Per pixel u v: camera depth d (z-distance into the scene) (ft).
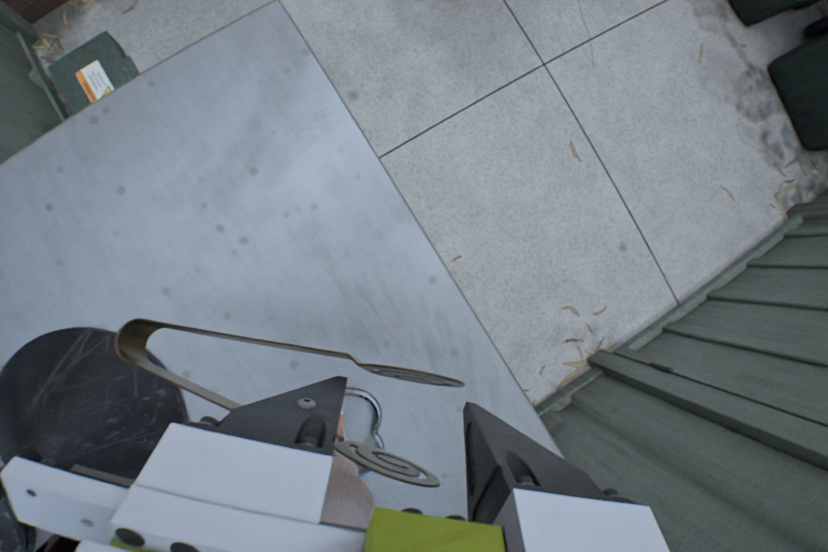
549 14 4.624
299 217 1.031
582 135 4.696
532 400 4.684
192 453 0.353
